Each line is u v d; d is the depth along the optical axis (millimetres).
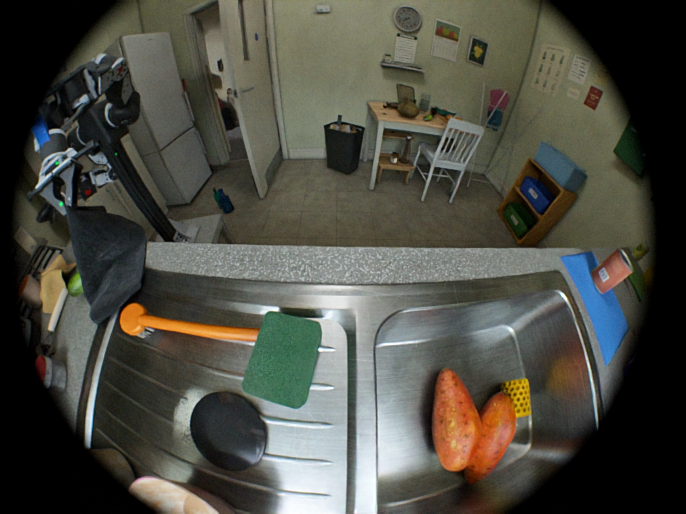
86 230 161
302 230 1543
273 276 263
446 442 174
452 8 819
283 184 1957
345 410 161
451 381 255
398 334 314
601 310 170
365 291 246
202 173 1916
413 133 2010
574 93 607
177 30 896
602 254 272
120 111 285
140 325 169
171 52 912
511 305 257
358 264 277
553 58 632
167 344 189
